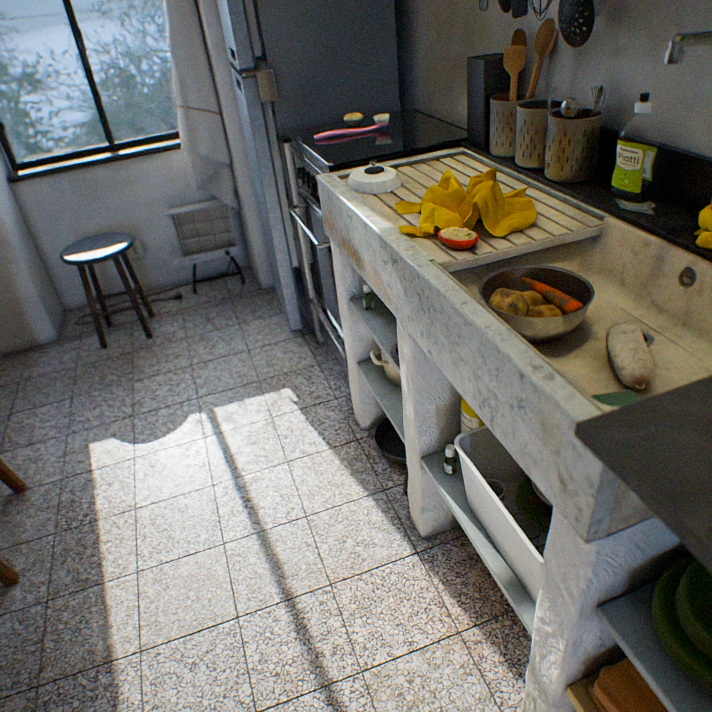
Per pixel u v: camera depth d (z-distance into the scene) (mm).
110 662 1374
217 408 2171
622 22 1136
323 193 1530
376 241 1198
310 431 2008
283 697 1265
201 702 1272
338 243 1521
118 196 2804
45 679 1347
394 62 2025
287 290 2358
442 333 982
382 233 1166
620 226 1098
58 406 2287
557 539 806
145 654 1381
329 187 1458
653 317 1035
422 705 1222
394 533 1611
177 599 1502
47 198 2698
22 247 2556
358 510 1693
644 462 561
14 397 2374
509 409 813
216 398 2224
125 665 1362
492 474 1269
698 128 1042
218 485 1835
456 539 1572
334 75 1982
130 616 1472
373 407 1945
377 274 1256
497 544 1147
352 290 1676
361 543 1594
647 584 839
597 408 669
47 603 1530
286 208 2223
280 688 1283
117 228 2881
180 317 2803
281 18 1835
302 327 2602
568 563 791
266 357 2427
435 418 1355
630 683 856
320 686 1278
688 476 540
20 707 1294
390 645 1342
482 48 1648
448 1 1748
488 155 1508
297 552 1591
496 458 1251
